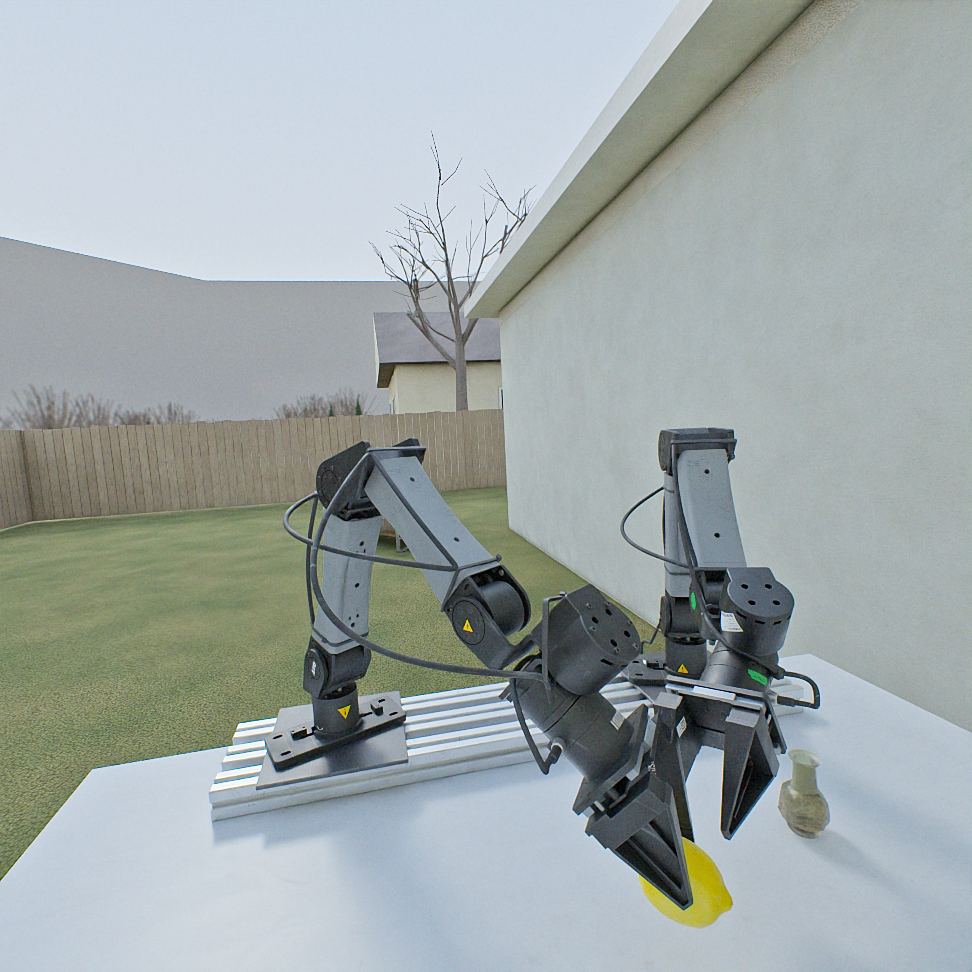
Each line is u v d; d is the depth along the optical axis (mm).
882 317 1615
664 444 795
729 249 2252
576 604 433
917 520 1555
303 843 618
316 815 662
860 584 1753
